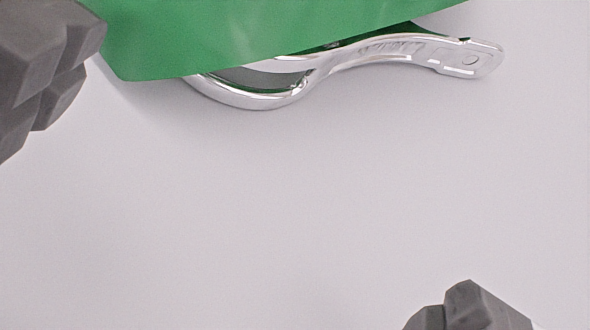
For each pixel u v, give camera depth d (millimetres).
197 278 110
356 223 128
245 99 126
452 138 151
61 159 111
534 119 166
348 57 138
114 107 120
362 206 131
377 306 121
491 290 133
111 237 107
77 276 102
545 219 149
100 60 124
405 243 130
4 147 59
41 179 108
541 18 191
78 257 104
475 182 147
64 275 101
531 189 153
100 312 101
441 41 145
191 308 107
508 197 148
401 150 143
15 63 50
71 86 67
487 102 162
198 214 116
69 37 59
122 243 108
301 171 129
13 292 97
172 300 106
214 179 121
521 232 144
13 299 97
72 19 58
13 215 103
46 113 66
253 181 124
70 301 100
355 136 139
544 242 146
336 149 136
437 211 138
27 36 52
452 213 139
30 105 60
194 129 124
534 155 159
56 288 100
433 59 153
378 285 123
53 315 98
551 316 136
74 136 114
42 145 111
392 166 139
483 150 153
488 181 148
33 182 107
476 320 69
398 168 140
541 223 148
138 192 113
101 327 100
